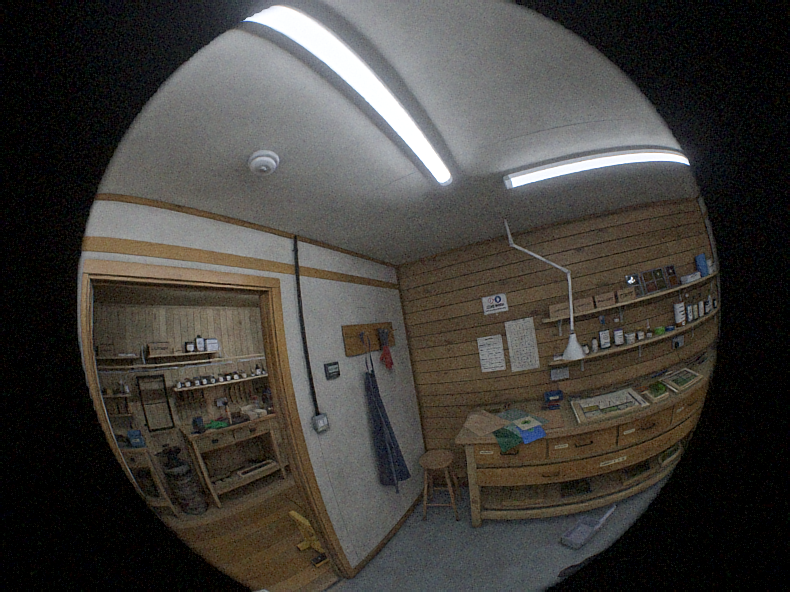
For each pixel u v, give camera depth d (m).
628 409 0.969
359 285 1.845
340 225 1.351
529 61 0.395
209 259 0.874
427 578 0.903
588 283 1.609
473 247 2.081
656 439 0.802
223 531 1.176
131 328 1.602
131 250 0.543
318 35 0.282
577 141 0.739
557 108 0.573
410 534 1.427
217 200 0.816
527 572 0.698
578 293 1.650
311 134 0.645
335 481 1.195
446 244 1.997
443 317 2.199
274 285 1.165
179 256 0.746
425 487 1.655
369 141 0.737
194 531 0.942
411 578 0.920
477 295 2.058
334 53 0.344
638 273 1.380
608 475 1.157
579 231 1.639
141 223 0.582
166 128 0.360
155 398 1.694
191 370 2.205
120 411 1.188
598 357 1.544
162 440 1.586
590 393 1.497
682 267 1.115
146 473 1.091
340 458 1.286
